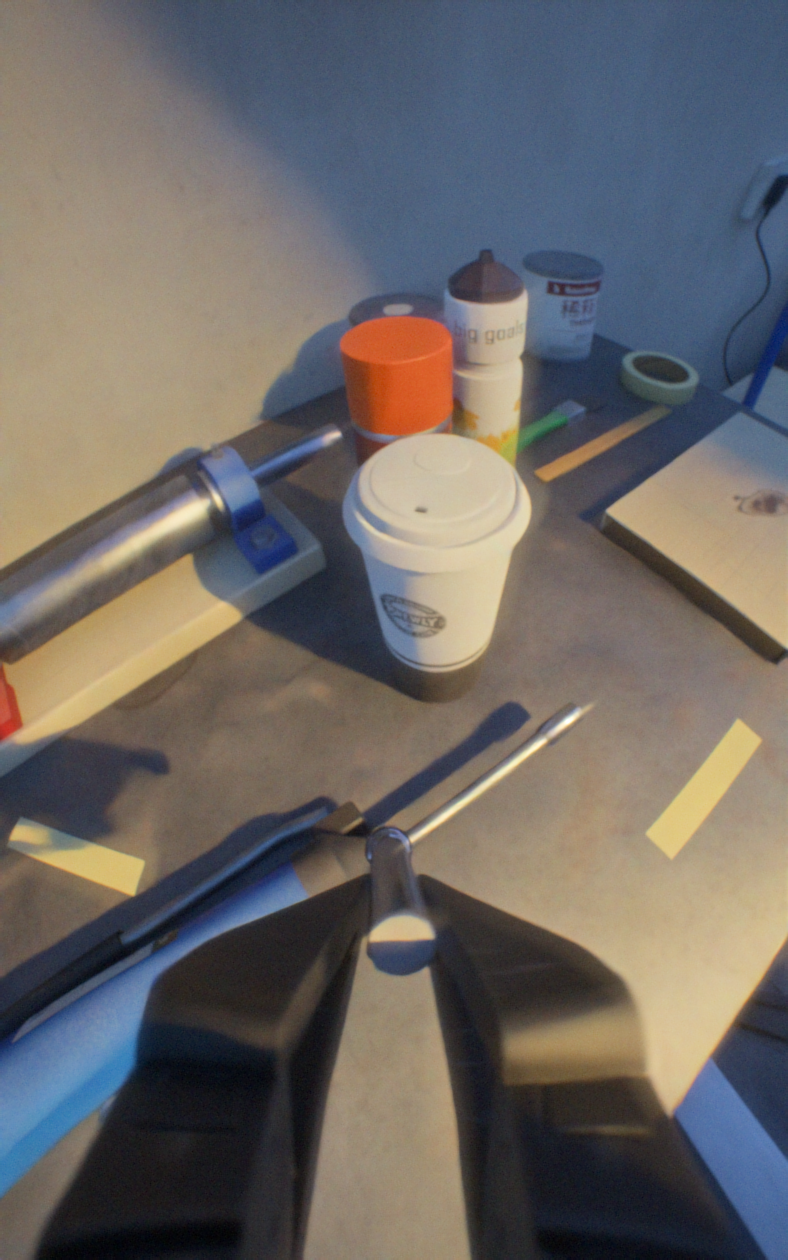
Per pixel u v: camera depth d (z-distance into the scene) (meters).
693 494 0.442
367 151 0.462
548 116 0.552
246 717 0.365
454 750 0.340
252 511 0.403
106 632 0.383
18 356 0.396
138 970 0.219
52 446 0.469
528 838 0.301
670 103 0.659
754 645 0.366
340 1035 0.090
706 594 0.399
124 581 0.370
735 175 0.867
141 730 0.363
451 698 0.356
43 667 0.367
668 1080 0.214
